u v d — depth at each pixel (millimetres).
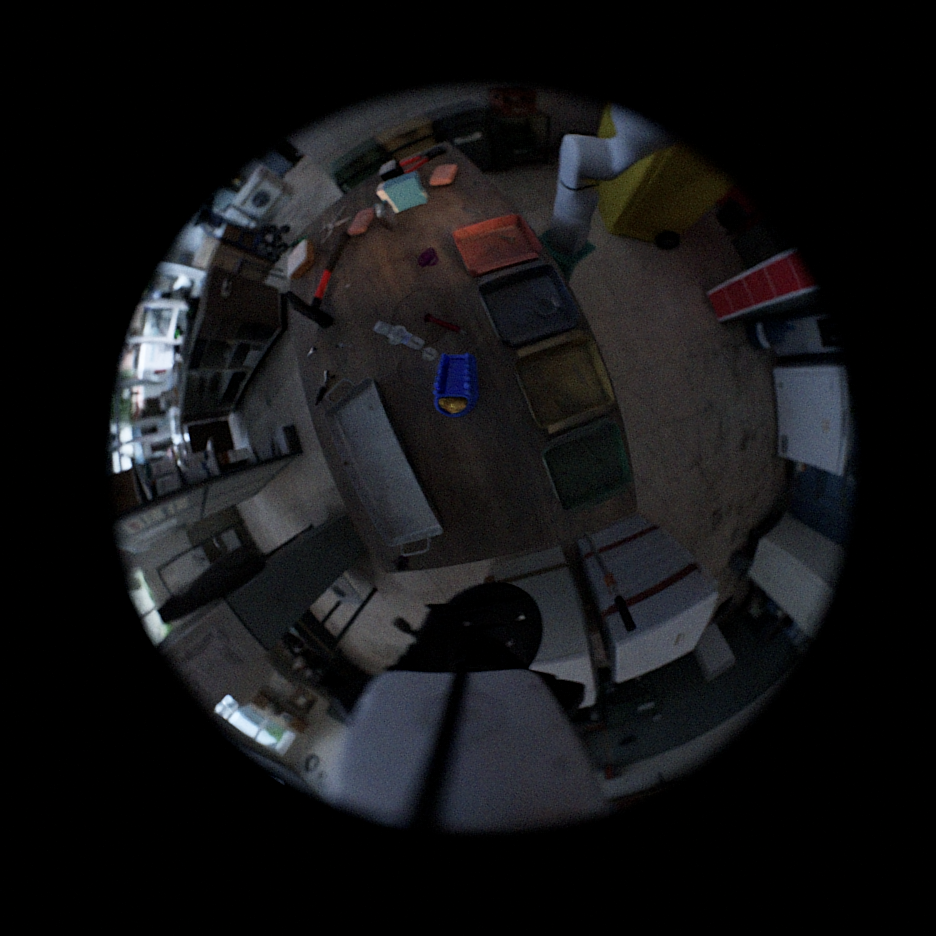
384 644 2189
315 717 1326
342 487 472
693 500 1125
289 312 1225
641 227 613
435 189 249
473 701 59
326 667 2182
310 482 1592
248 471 954
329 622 2398
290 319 1242
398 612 1843
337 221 287
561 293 291
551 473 378
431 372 375
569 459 373
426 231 293
